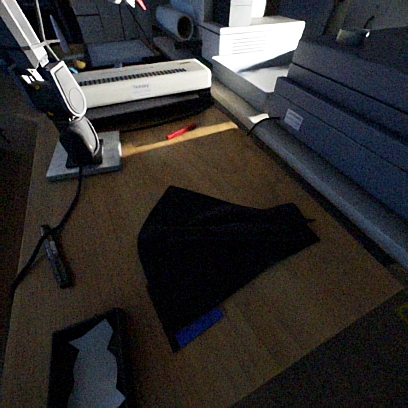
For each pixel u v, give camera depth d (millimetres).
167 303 275
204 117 626
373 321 1047
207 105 655
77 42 3850
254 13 909
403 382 894
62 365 231
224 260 321
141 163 479
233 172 462
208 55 904
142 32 1257
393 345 981
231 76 718
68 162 449
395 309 1083
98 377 229
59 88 344
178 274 300
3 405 216
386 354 958
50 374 210
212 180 444
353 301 288
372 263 325
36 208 389
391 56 378
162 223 365
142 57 899
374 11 1434
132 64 933
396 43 443
